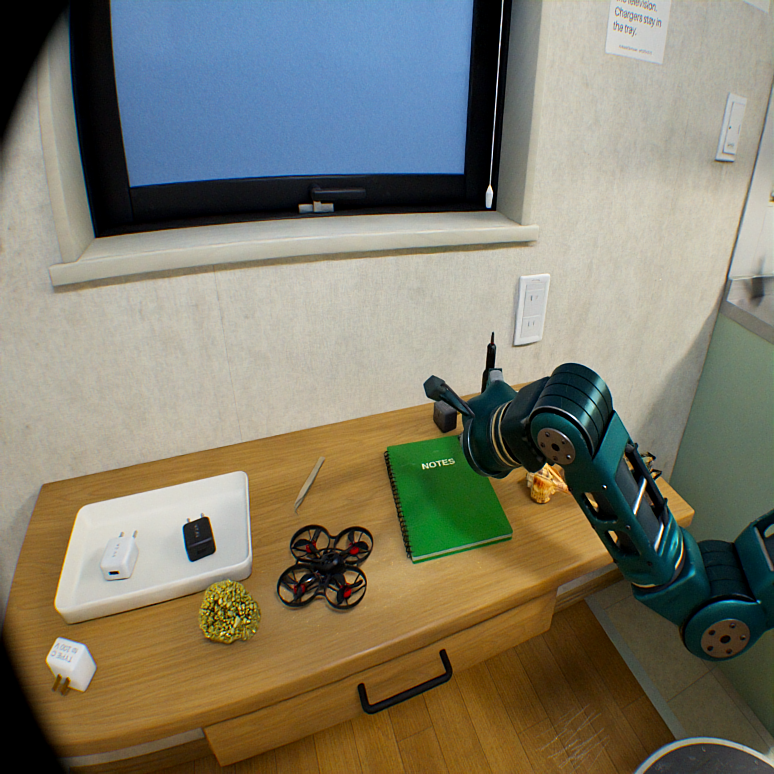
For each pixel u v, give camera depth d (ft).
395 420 2.754
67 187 1.694
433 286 2.629
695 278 3.624
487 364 2.471
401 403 2.855
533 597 1.972
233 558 1.873
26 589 1.587
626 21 2.470
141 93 2.001
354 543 1.913
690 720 3.902
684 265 3.503
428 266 2.565
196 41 2.023
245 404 2.413
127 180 2.096
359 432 2.635
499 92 2.682
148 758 3.086
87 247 1.919
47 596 1.591
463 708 3.906
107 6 1.744
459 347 2.879
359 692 1.725
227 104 2.200
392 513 2.173
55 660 1.294
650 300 3.487
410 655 1.813
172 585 1.644
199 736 3.251
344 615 1.740
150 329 2.050
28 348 1.812
